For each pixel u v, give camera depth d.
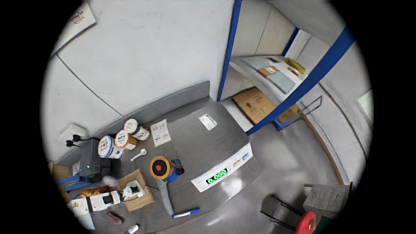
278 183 0.846
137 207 0.208
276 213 0.600
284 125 1.193
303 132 1.286
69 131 0.129
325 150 0.994
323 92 0.887
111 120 0.310
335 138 0.766
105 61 0.150
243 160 0.337
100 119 0.260
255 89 0.866
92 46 0.094
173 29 0.204
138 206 0.212
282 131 1.302
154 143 0.399
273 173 0.936
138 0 0.086
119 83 0.233
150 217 0.203
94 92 0.179
